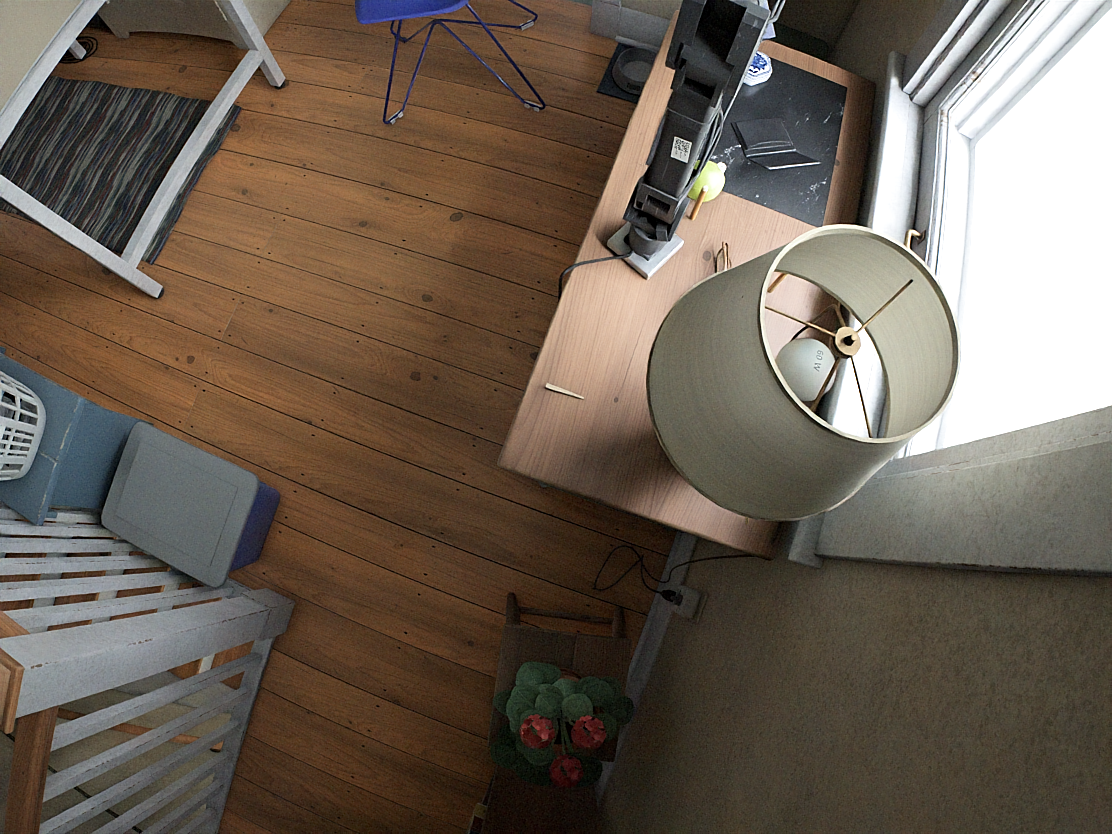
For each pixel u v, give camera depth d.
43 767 0.693
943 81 0.820
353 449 1.686
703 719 0.951
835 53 1.605
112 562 1.298
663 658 1.375
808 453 0.432
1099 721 0.254
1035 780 0.282
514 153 1.867
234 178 1.859
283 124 1.899
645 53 1.898
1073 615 0.312
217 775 1.480
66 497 1.380
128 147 1.892
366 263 1.793
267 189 1.848
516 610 1.403
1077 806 0.239
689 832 0.787
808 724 0.615
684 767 0.934
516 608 1.424
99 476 1.502
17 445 1.199
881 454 0.421
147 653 0.934
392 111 1.903
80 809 0.824
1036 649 0.335
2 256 1.822
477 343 1.745
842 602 0.659
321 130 1.891
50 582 0.980
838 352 0.438
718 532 0.860
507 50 1.954
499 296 1.772
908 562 0.528
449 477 1.674
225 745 1.499
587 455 0.881
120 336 1.753
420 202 1.832
